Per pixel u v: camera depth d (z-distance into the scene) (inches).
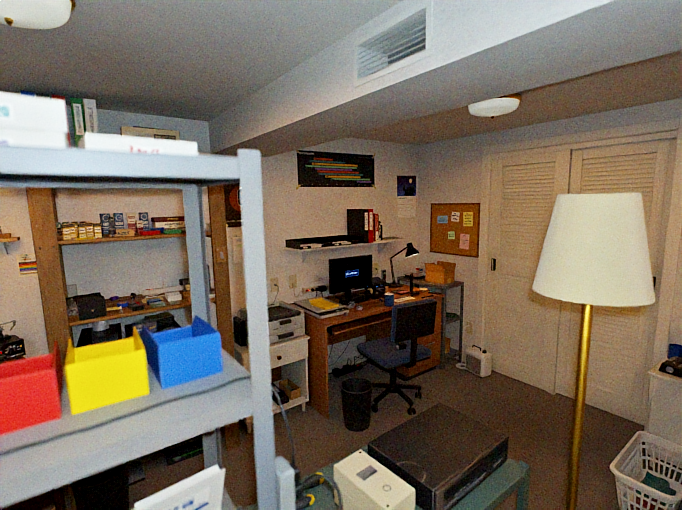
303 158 119.38
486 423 102.81
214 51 54.98
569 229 30.44
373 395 118.83
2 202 78.02
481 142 127.43
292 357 104.40
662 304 91.87
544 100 85.65
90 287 88.92
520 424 102.06
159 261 97.37
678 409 79.56
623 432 97.75
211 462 36.69
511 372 128.21
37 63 58.29
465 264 137.68
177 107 85.84
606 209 28.82
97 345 28.72
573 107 92.72
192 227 33.20
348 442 95.75
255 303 22.89
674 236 88.74
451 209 139.68
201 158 20.15
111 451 19.08
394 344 115.51
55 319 69.49
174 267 99.74
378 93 48.21
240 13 44.20
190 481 28.52
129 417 21.55
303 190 120.76
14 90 71.35
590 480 81.33
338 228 130.82
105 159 17.58
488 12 34.01
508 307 127.02
